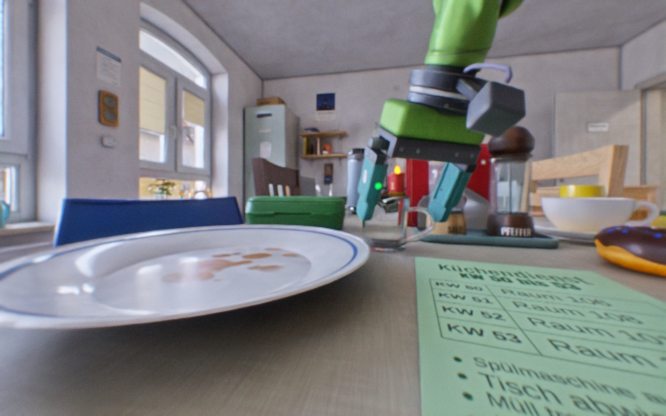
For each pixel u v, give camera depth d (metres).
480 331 0.119
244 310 0.142
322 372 0.093
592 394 0.081
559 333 0.117
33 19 1.426
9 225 1.276
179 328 0.123
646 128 2.628
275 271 0.199
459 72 0.203
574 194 0.593
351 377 0.091
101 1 1.575
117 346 0.108
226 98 2.917
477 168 0.462
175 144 2.439
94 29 1.536
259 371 0.094
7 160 1.328
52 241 1.341
